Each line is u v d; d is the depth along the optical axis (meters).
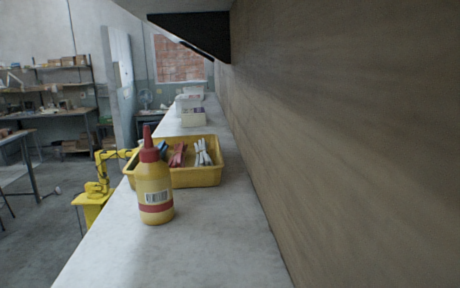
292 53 0.209
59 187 4.001
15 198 3.712
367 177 0.119
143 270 0.265
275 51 0.257
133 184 0.423
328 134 0.156
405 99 0.093
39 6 4.894
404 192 0.096
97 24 5.029
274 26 0.255
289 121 0.227
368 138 0.117
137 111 5.374
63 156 5.367
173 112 1.090
